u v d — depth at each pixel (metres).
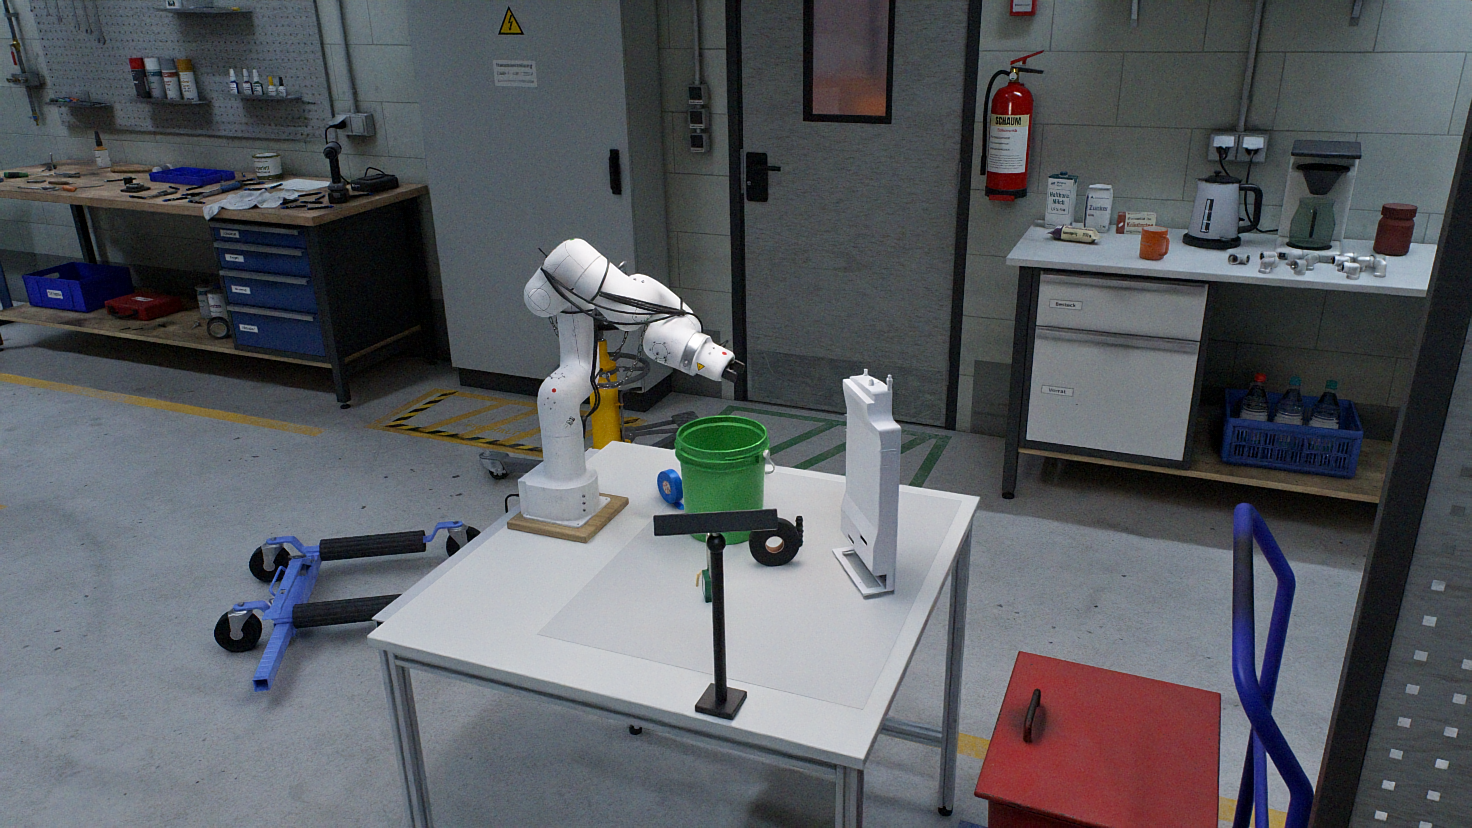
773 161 4.451
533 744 2.762
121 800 2.612
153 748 2.784
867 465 1.845
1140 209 3.956
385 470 4.297
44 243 6.363
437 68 4.554
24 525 3.931
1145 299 3.527
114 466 4.386
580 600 1.893
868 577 1.944
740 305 4.731
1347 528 3.715
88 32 5.647
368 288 5.001
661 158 4.608
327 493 4.118
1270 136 3.713
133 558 3.691
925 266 4.357
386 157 5.191
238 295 4.916
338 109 5.201
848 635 1.778
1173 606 3.290
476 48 4.448
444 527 3.546
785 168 4.441
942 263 4.325
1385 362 3.822
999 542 3.669
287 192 4.971
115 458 4.458
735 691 1.629
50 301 5.714
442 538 3.773
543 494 2.109
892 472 1.798
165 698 2.974
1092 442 3.765
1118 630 3.178
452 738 2.791
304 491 4.138
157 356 5.640
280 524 3.895
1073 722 1.853
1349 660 1.061
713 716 1.595
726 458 1.979
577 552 2.050
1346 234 3.729
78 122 5.879
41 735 2.843
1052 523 3.786
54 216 6.247
